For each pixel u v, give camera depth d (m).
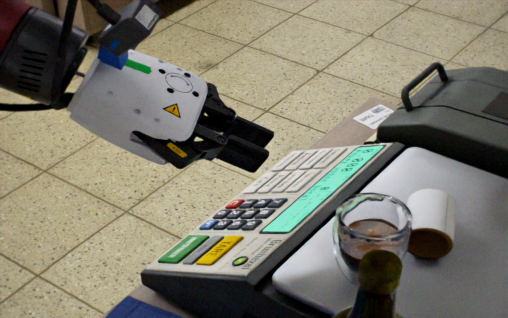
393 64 2.733
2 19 0.671
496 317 0.735
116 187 2.221
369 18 2.991
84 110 0.694
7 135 2.413
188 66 2.723
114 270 1.971
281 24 2.955
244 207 0.949
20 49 0.674
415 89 2.610
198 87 0.751
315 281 0.770
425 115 0.971
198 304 0.869
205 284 0.835
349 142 1.152
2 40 0.670
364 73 2.687
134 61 0.731
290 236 0.835
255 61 2.749
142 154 0.715
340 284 0.767
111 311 0.897
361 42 2.850
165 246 2.037
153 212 2.139
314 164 0.989
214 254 0.854
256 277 0.790
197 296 0.859
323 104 2.542
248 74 2.683
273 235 0.849
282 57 2.769
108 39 0.666
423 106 1.002
